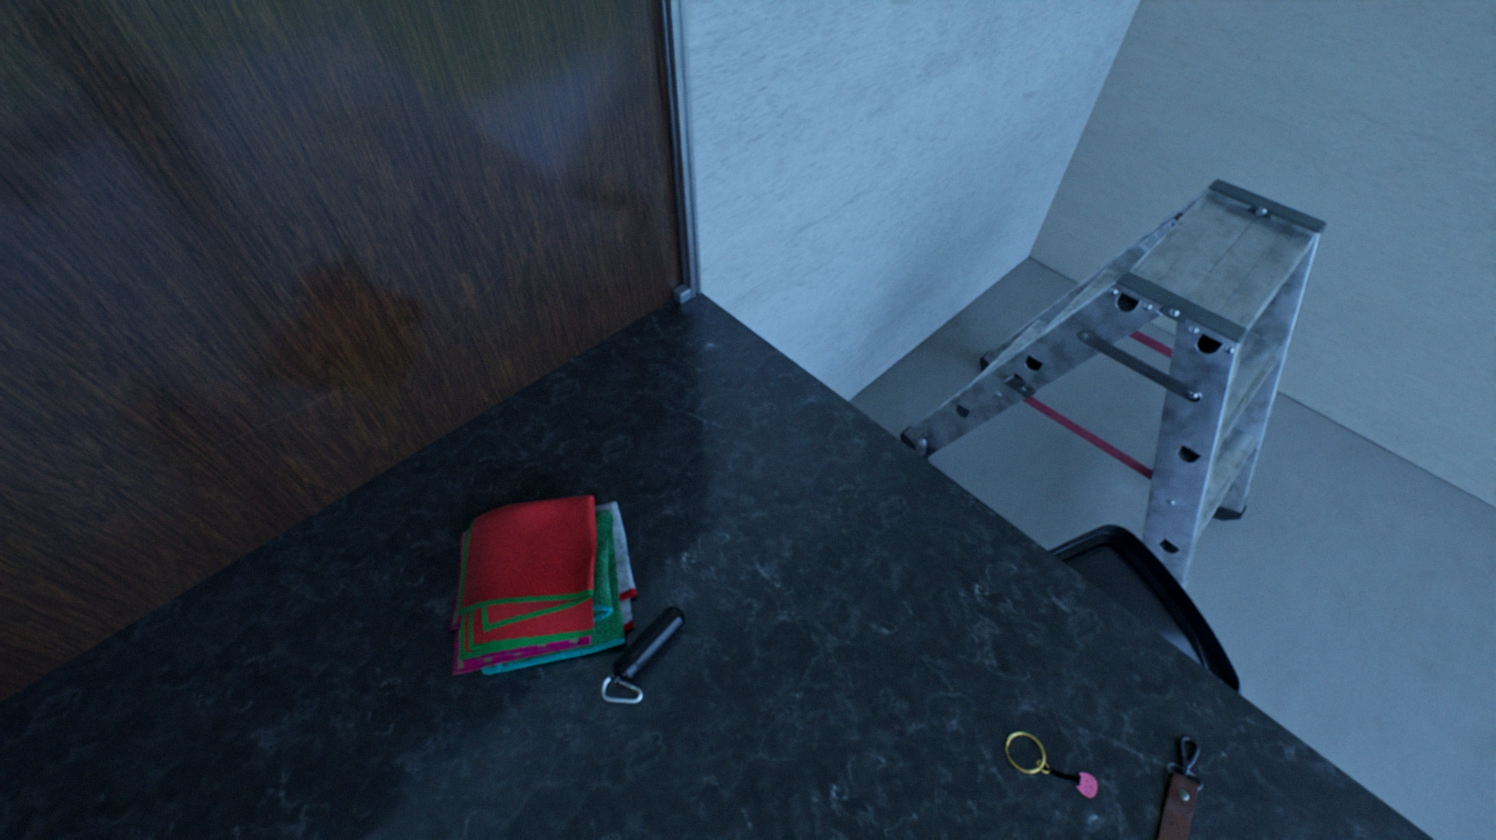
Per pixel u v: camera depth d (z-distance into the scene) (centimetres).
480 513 74.0
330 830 55.3
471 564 68.1
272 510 69.7
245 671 63.2
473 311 72.8
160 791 56.9
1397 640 150.5
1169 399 115.6
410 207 61.0
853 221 132.4
